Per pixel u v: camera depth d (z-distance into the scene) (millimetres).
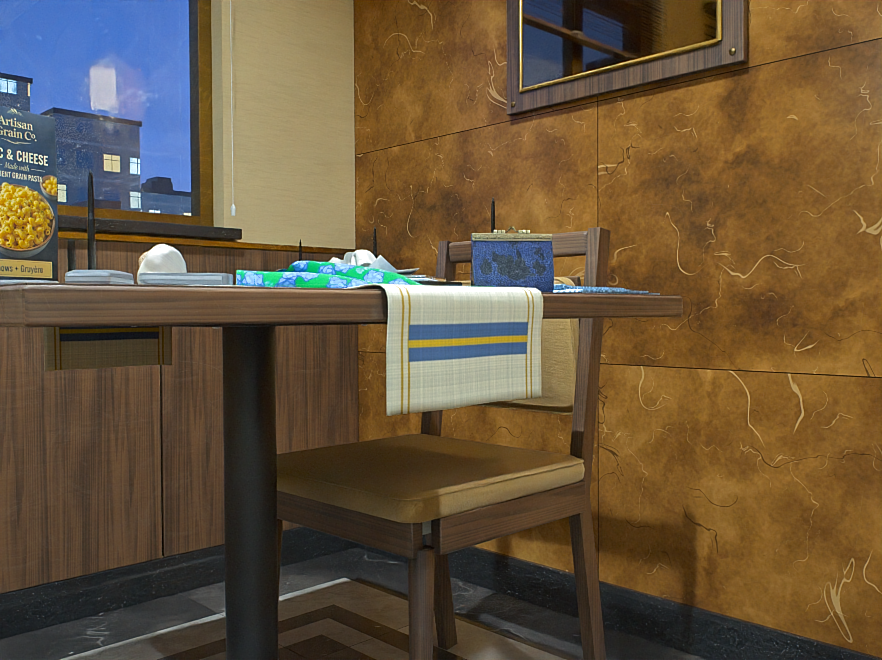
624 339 1862
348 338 2519
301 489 1317
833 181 1531
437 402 847
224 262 2222
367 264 1336
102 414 1998
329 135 2477
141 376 2064
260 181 2313
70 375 1944
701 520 1735
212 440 2203
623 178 1856
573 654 1747
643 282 1824
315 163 2442
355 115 2538
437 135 2281
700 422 1733
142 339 1571
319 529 1322
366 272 963
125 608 2033
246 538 1181
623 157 1855
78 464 1959
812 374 1566
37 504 1896
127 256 2036
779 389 1611
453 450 1466
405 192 2380
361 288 840
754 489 1651
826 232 1542
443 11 2255
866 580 1504
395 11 2396
